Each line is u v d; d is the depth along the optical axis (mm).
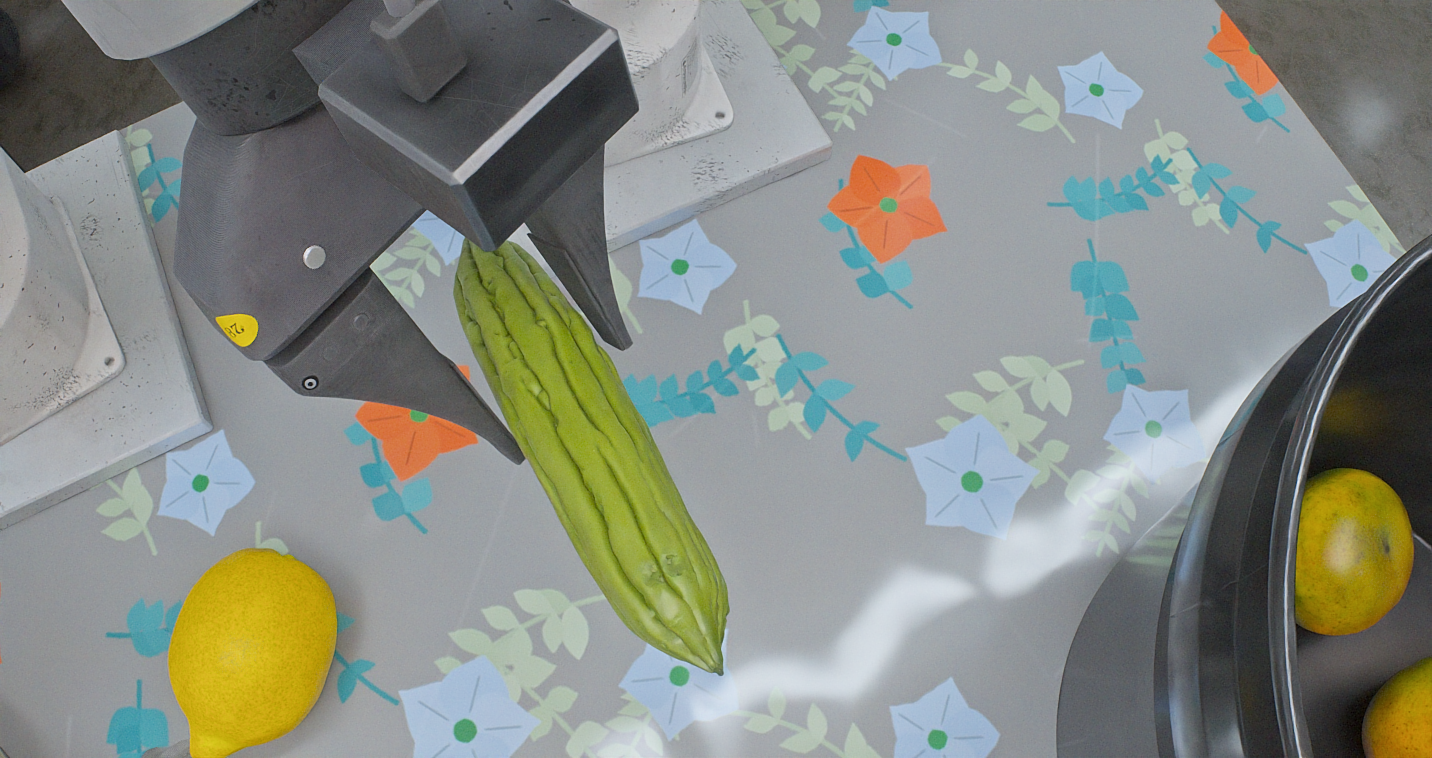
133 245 607
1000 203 649
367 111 204
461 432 590
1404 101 1685
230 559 504
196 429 575
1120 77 686
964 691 548
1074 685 516
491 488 579
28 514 560
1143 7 708
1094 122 672
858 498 583
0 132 1594
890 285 628
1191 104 681
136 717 529
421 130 199
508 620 555
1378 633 555
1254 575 320
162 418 570
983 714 544
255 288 266
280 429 587
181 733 527
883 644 556
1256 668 308
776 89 654
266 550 512
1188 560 357
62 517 565
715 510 578
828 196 647
